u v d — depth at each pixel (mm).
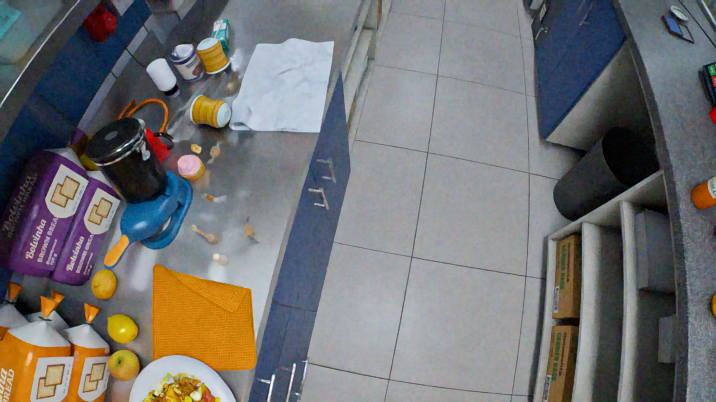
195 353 623
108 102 796
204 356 621
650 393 769
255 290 678
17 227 471
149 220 637
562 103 1530
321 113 835
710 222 673
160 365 593
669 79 860
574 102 1418
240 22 982
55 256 550
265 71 890
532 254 1609
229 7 1017
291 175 774
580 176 1433
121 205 747
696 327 577
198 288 665
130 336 597
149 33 879
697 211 685
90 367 527
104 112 790
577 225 1299
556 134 1665
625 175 1444
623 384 788
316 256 1184
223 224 730
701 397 515
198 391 577
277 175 774
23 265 473
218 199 753
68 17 380
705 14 1051
